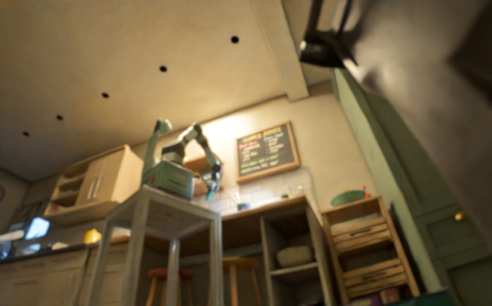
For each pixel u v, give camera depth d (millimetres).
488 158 336
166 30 2157
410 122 537
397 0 514
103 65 2298
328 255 1721
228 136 2781
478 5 331
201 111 2949
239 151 2580
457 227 1081
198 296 1790
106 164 2635
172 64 2428
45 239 2669
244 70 2607
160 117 2927
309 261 1326
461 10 361
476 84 356
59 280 1546
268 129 2644
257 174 2263
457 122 391
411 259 1358
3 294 1609
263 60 2547
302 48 882
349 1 718
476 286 912
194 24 2160
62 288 1496
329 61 926
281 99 2885
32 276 1640
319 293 1394
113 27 2040
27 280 1629
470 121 366
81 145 3087
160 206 1058
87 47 2127
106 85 2475
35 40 1973
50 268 1638
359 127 1936
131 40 2165
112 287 1423
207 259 1898
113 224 1146
